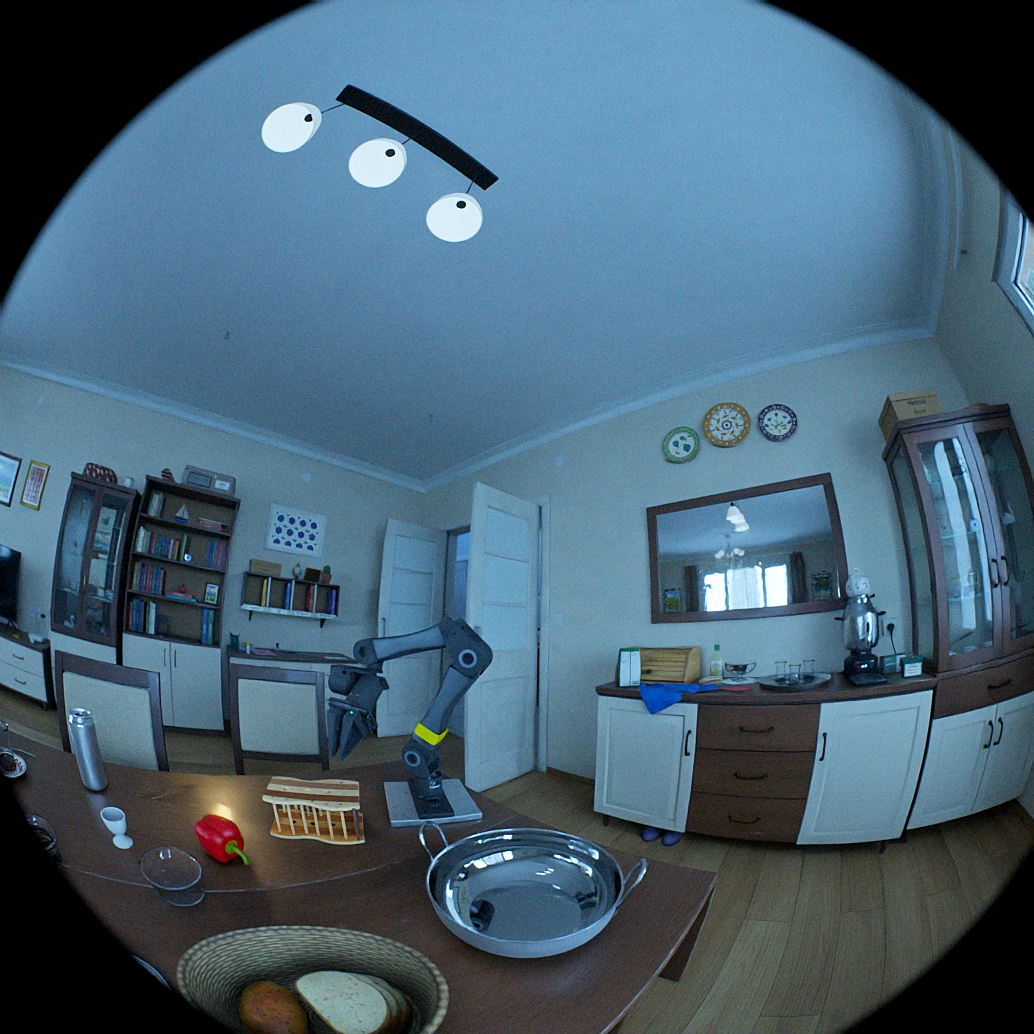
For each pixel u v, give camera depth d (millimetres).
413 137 612
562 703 2296
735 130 494
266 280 1119
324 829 408
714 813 1107
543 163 796
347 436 2852
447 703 637
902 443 945
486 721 2037
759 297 1311
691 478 2021
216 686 1788
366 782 652
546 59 331
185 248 678
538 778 2137
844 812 737
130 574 1393
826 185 555
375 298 1436
